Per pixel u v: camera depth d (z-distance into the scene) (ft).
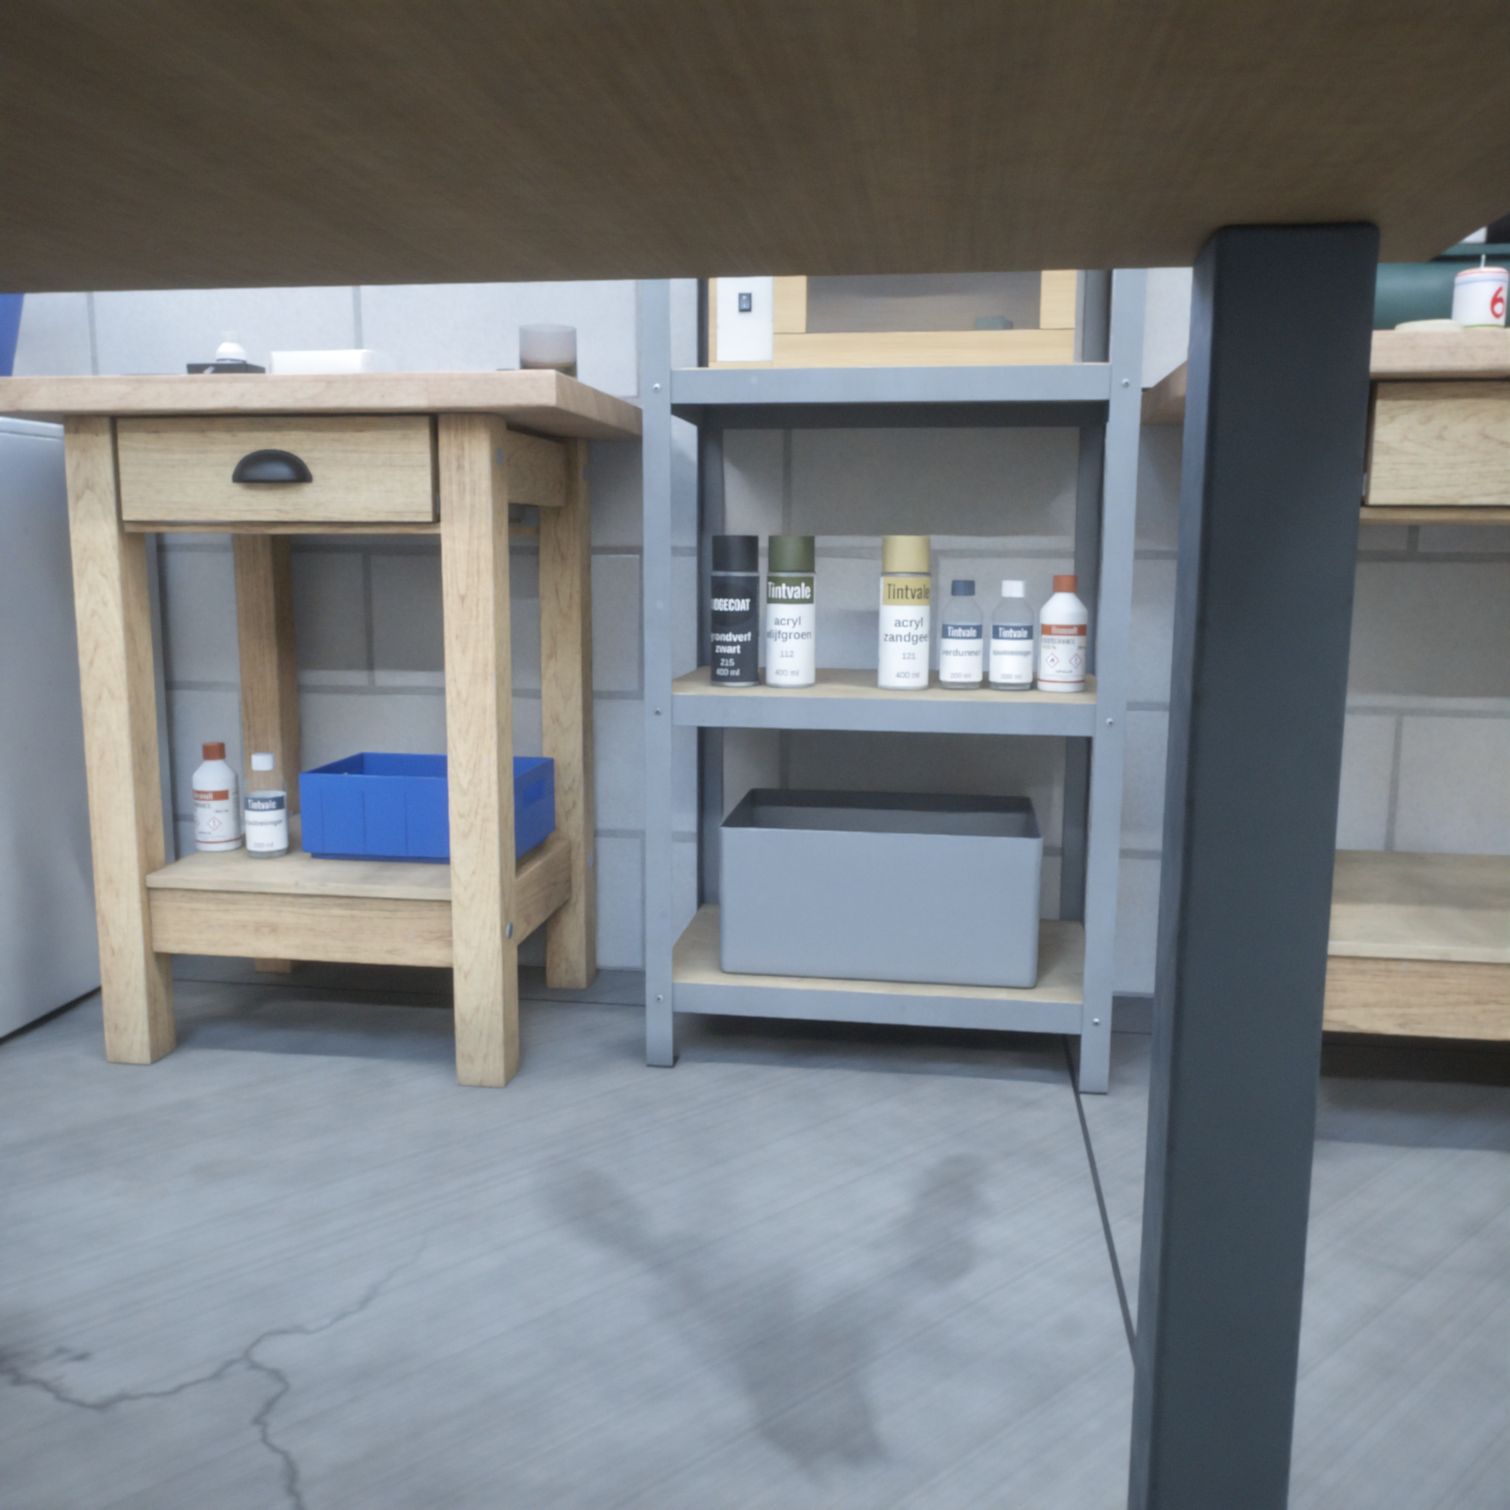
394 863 6.112
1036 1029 5.710
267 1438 3.495
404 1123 5.388
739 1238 4.513
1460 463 4.642
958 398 5.377
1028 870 5.732
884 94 0.818
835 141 0.914
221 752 6.311
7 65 0.776
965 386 5.367
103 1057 6.055
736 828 5.890
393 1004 6.768
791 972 5.956
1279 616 1.182
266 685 7.006
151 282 1.431
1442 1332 3.996
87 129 0.897
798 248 1.247
